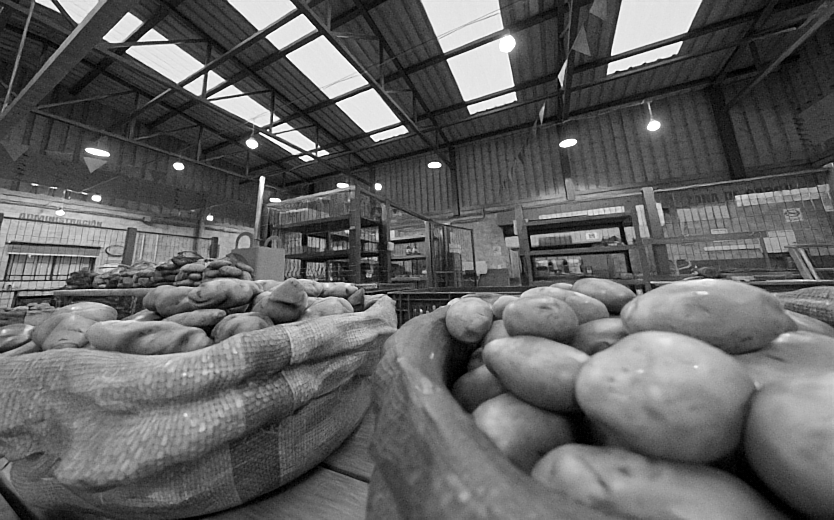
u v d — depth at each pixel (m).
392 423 0.103
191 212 7.251
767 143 4.692
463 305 0.199
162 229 6.581
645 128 5.496
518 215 3.094
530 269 2.489
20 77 5.073
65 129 5.487
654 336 0.090
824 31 4.002
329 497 0.202
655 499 0.062
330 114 6.120
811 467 0.053
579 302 0.181
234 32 4.369
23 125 5.019
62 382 0.154
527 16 4.013
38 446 0.161
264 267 1.318
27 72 5.131
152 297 0.247
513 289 0.900
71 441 0.147
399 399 0.109
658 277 2.447
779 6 3.707
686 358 0.077
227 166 8.271
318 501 0.199
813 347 0.100
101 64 4.892
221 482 0.172
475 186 6.854
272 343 0.184
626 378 0.078
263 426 0.189
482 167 6.875
